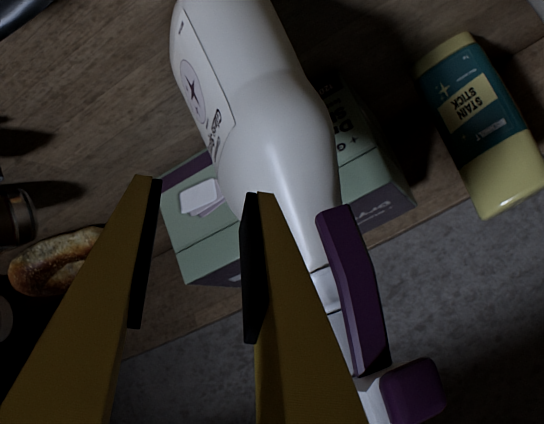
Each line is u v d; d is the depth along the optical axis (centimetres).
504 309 41.6
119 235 9.1
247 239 9.9
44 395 6.1
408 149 47.1
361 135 35.2
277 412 6.5
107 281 8.0
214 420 58.2
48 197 42.5
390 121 47.5
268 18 23.9
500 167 33.6
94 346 6.9
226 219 40.6
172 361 62.3
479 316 43.0
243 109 22.9
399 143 47.7
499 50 39.9
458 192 43.9
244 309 9.1
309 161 22.1
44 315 73.0
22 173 38.0
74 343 6.9
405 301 47.5
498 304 42.0
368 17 31.8
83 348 6.8
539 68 39.5
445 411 43.7
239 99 23.2
